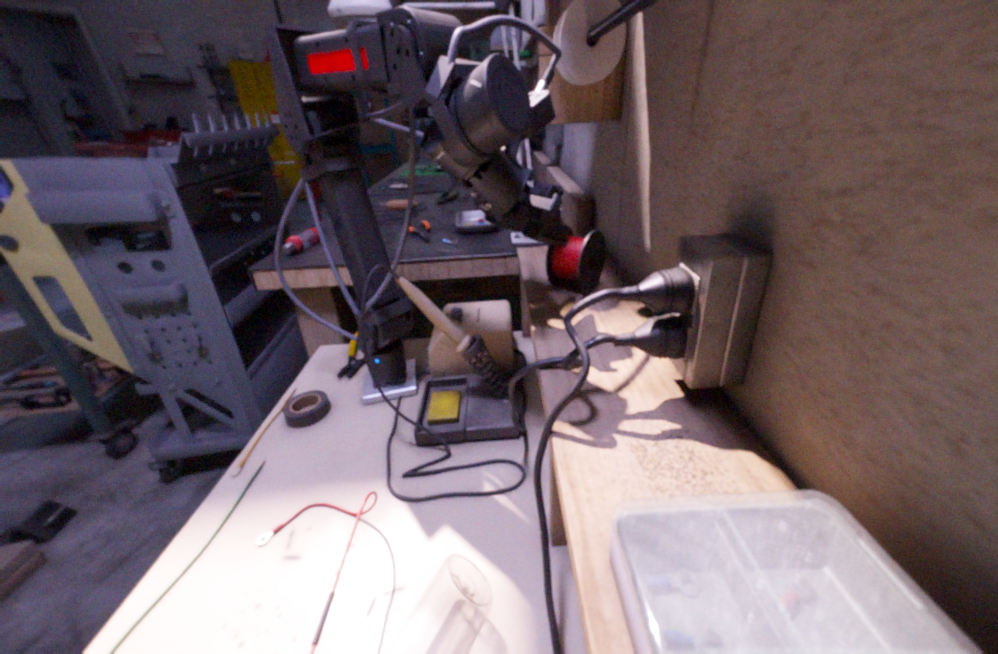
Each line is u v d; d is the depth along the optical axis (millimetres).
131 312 1346
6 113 6065
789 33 279
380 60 414
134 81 6159
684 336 333
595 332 472
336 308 892
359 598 403
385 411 642
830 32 249
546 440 329
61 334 1345
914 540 217
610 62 485
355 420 627
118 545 1405
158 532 1430
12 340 2226
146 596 426
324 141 542
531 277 631
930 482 207
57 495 1609
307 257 860
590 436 327
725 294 306
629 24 574
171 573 443
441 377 688
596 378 394
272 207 1872
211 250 1589
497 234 956
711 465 298
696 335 323
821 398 263
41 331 1498
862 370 235
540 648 360
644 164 535
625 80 597
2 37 5962
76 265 1272
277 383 1684
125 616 413
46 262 1261
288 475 541
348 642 373
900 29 212
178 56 6055
